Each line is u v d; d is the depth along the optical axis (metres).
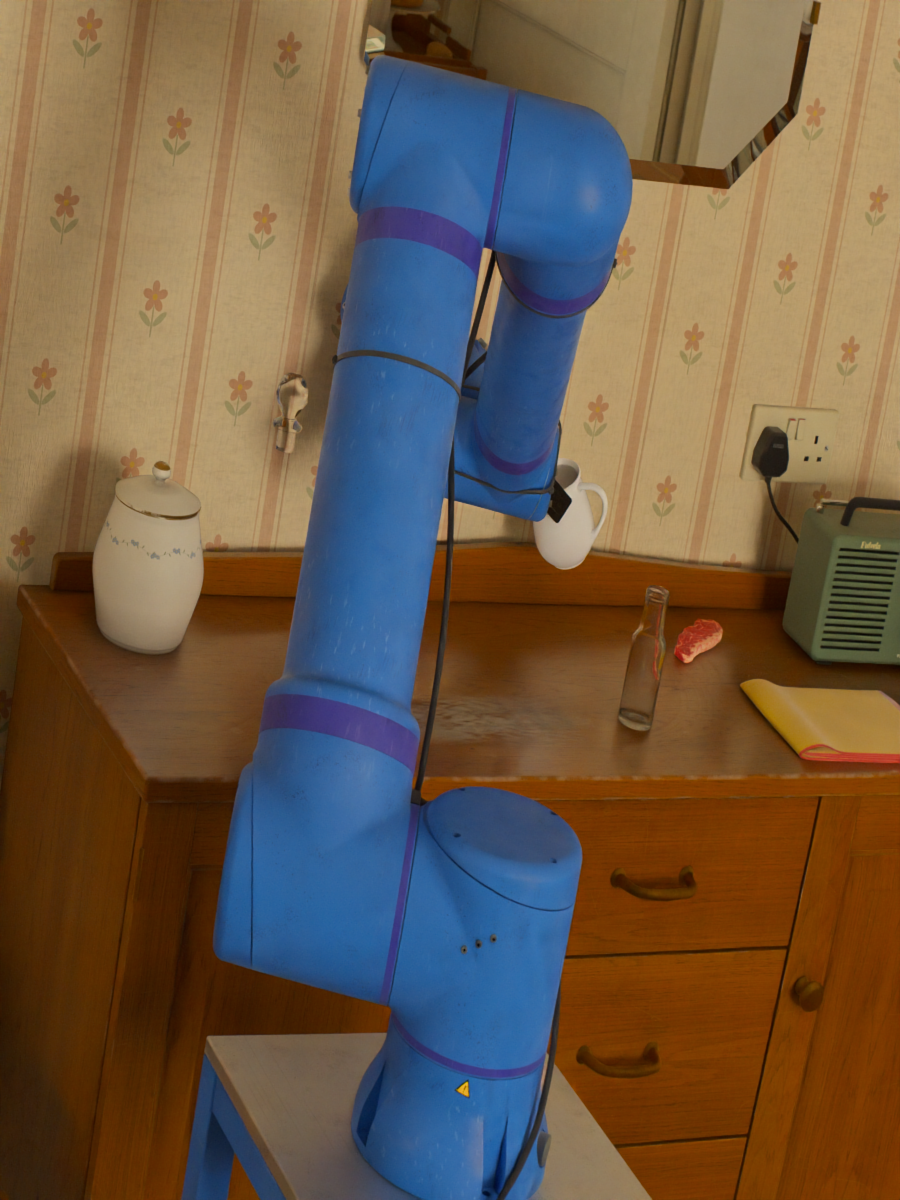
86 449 3.564
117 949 3.250
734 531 3.966
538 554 3.803
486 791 2.835
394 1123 2.787
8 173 3.428
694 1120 3.615
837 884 3.597
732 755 3.519
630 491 3.882
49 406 3.530
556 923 2.741
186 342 3.575
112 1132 3.289
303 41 3.524
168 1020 3.278
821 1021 3.660
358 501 2.840
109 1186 3.308
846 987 3.654
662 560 3.898
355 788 2.765
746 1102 3.640
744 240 3.842
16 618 3.591
